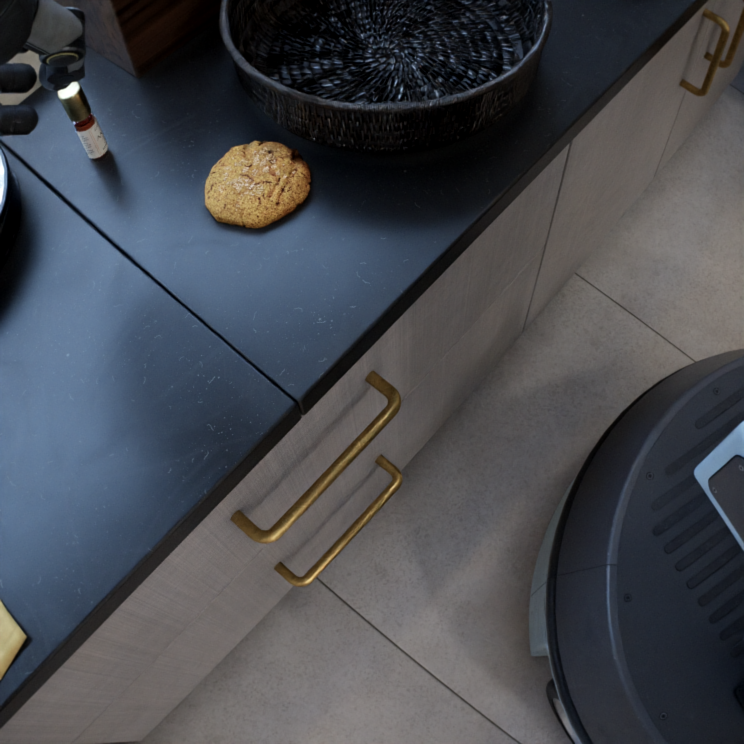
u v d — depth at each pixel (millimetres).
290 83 665
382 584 1025
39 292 591
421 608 1008
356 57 675
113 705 688
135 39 648
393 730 939
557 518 893
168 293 585
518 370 1146
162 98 673
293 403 542
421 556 1038
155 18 649
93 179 637
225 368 555
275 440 551
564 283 1096
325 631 1001
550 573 817
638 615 702
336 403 648
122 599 508
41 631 478
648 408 836
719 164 1296
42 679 480
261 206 595
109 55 689
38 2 361
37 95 690
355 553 1045
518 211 715
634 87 773
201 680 896
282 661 985
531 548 1034
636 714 662
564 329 1170
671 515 740
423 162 624
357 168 624
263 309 574
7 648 471
